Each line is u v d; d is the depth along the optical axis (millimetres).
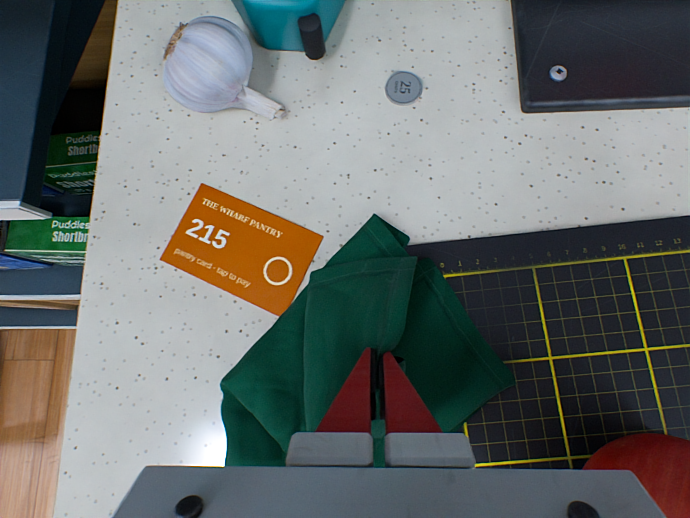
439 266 240
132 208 263
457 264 239
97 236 261
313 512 93
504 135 256
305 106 269
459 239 245
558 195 246
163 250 256
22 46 366
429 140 259
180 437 233
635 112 253
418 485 99
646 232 236
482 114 260
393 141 260
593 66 248
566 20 256
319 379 210
